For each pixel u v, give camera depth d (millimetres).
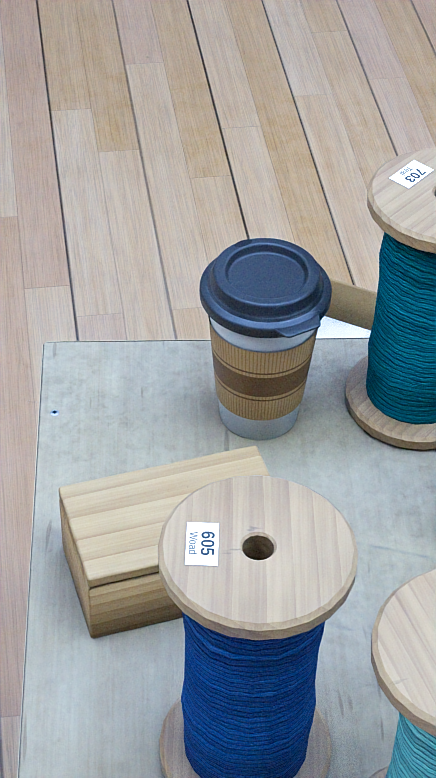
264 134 2346
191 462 779
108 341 913
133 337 2010
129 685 738
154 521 750
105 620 749
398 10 2617
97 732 719
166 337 2011
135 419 867
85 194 2228
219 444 854
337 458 848
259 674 618
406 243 759
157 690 736
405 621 583
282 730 654
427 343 811
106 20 2573
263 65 2484
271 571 599
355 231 2180
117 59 2488
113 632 758
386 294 809
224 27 2565
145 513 754
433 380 829
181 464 778
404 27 2578
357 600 778
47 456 845
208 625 587
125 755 710
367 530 811
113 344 911
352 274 2112
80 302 2057
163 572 599
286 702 641
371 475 840
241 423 849
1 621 1676
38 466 839
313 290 790
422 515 820
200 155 2303
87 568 728
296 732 663
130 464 842
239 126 2360
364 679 743
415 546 804
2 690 1612
